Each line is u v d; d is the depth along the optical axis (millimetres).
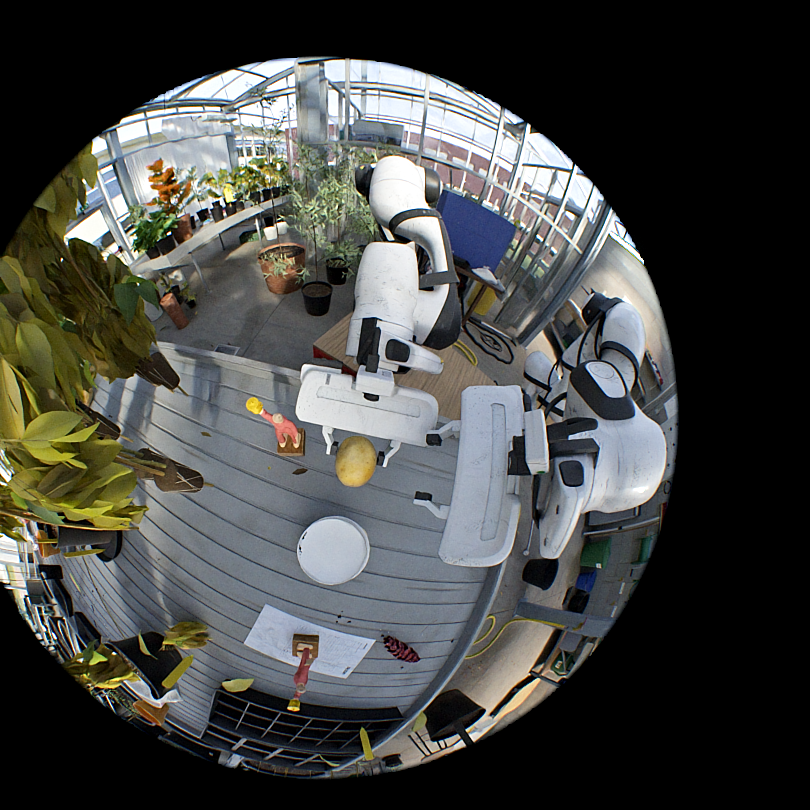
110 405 542
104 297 173
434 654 237
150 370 337
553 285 1754
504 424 158
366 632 298
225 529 404
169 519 403
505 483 133
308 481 451
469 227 804
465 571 341
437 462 460
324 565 313
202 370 578
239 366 540
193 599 319
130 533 371
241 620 308
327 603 337
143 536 375
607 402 51
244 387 549
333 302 1796
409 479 447
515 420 147
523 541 891
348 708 155
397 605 325
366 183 236
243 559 377
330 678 229
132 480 168
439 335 266
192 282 2175
